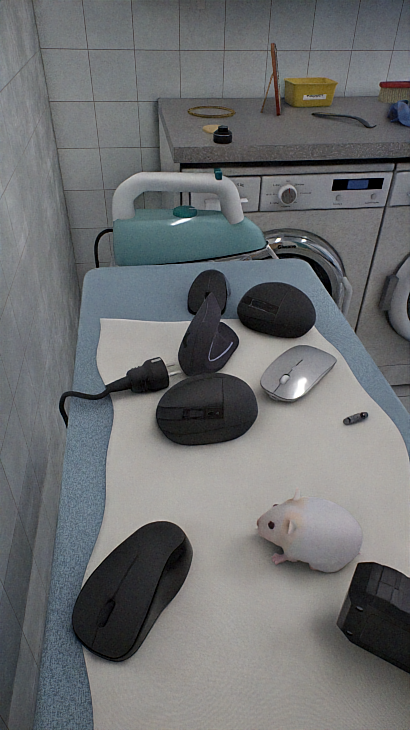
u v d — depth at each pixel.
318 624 0.377
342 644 0.366
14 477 0.950
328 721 0.329
